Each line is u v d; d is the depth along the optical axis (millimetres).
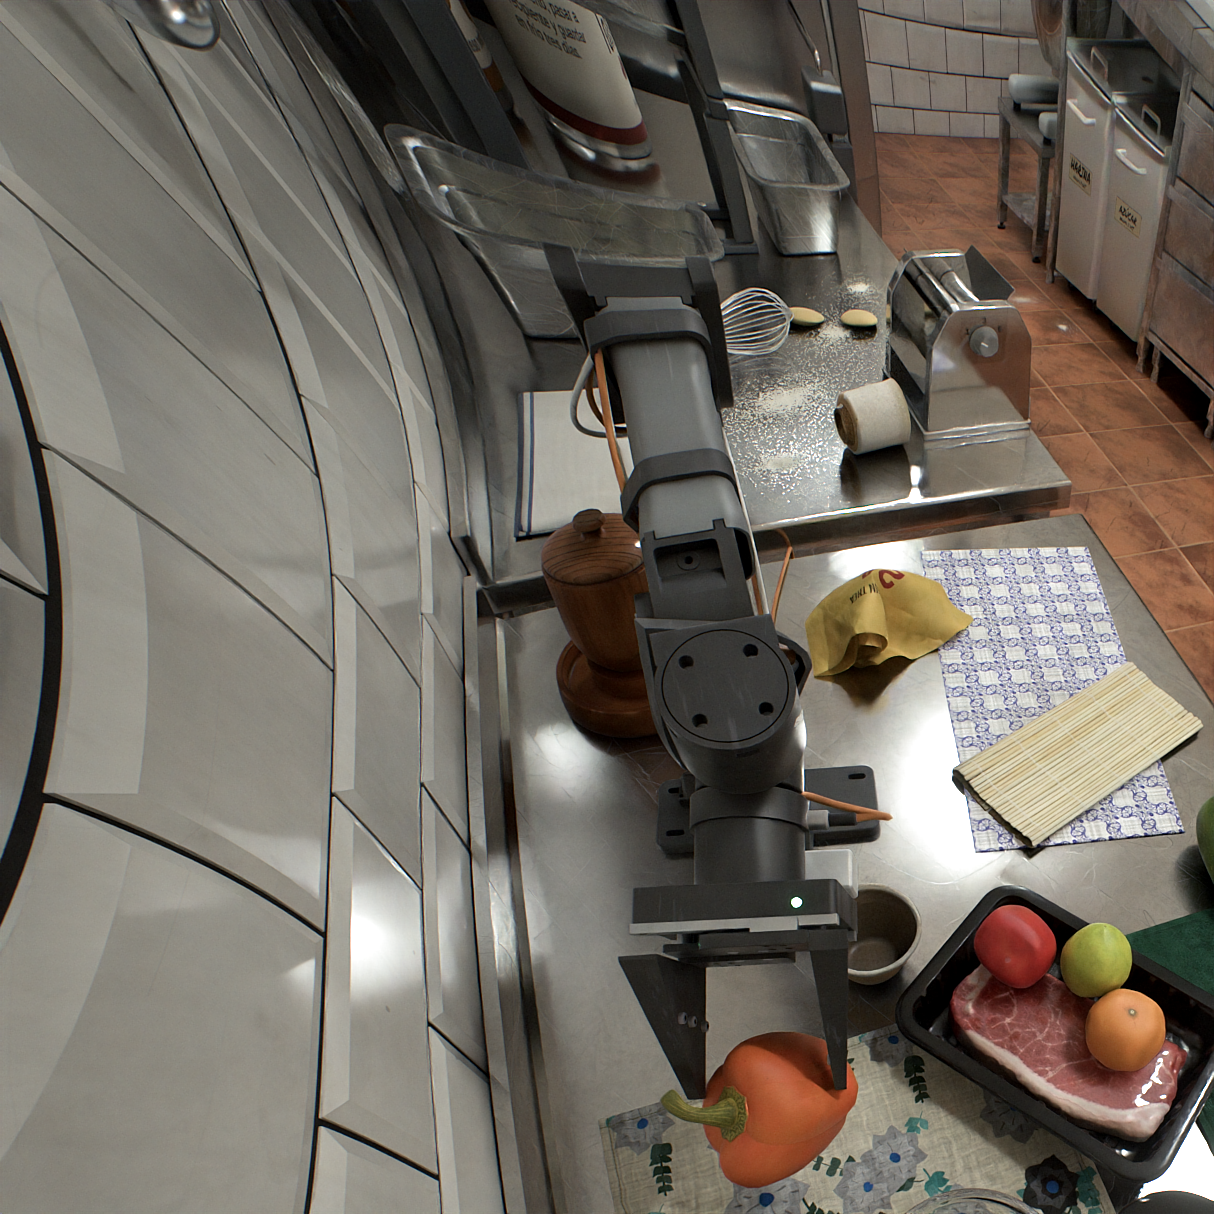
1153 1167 579
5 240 480
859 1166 601
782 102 1686
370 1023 413
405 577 649
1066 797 794
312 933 391
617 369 464
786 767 416
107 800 328
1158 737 849
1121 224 2872
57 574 373
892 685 858
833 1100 474
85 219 540
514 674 814
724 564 444
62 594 368
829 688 846
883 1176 599
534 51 1396
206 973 325
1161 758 846
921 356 1109
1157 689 883
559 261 457
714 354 524
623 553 679
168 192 654
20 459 393
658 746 784
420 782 583
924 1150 612
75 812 320
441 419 901
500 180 1124
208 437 495
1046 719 843
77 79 645
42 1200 271
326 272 820
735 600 441
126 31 772
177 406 490
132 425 452
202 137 768
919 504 1000
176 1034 308
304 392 638
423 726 612
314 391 650
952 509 1023
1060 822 775
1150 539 2526
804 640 879
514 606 887
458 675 737
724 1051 636
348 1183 358
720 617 440
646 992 421
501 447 988
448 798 622
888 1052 648
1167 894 758
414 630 635
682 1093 615
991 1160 613
